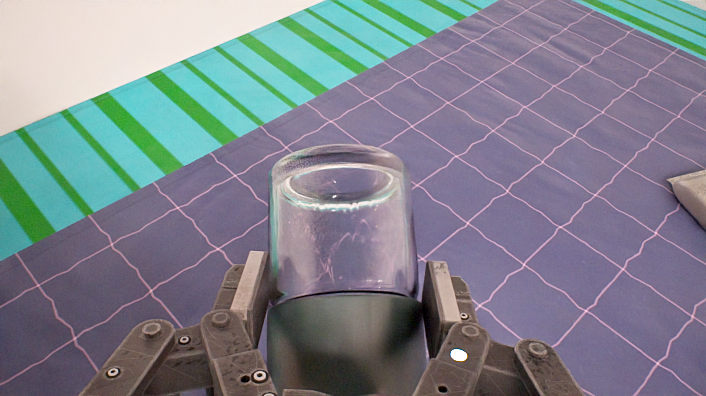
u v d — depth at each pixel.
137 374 0.143
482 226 0.459
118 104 0.539
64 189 0.462
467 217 0.465
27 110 0.504
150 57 0.563
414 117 0.549
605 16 0.704
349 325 0.186
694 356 0.390
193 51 0.596
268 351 0.202
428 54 0.625
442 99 0.571
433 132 0.535
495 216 0.467
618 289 0.424
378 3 0.696
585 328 0.400
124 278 0.407
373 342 0.185
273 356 0.196
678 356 0.389
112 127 0.516
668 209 0.484
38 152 0.489
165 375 0.159
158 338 0.156
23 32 0.463
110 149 0.497
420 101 0.567
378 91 0.574
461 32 0.660
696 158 0.531
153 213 0.449
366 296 0.190
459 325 0.169
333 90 0.571
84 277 0.406
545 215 0.471
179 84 0.565
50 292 0.396
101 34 0.512
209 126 0.525
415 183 0.488
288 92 0.566
